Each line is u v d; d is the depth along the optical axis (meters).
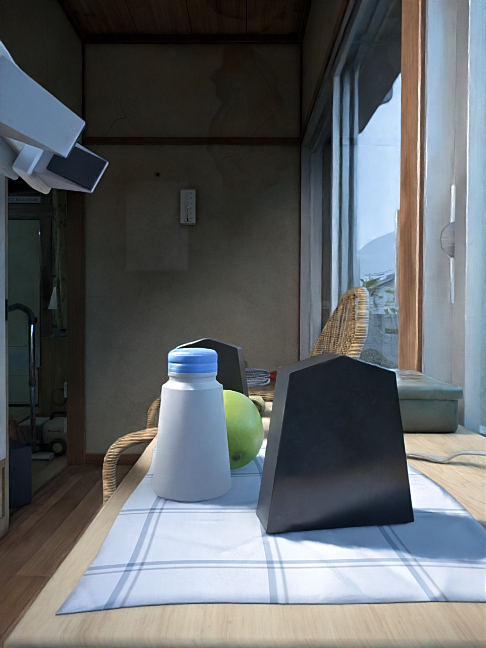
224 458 0.370
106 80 2.723
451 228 0.771
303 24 2.533
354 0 1.428
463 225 0.734
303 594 0.237
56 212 2.828
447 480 0.407
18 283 4.514
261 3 2.427
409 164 0.908
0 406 1.827
